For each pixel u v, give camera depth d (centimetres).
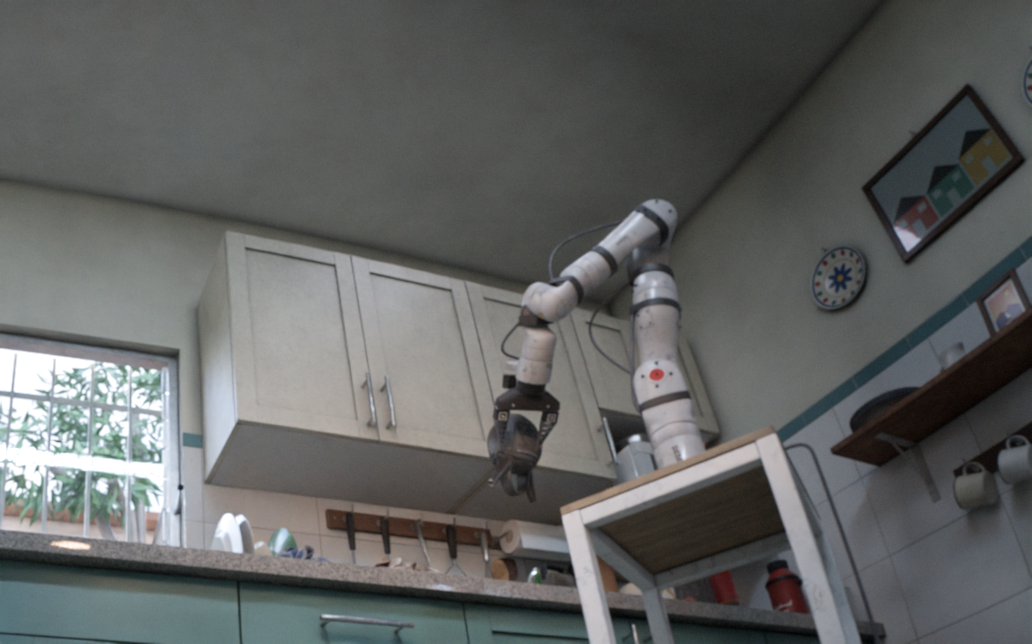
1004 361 164.4
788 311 242.7
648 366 154.6
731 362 266.0
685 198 277.1
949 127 181.8
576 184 274.7
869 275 213.0
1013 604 169.9
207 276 277.8
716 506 140.5
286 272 242.1
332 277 246.2
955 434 187.1
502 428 186.1
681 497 137.7
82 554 154.4
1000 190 170.0
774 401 248.1
